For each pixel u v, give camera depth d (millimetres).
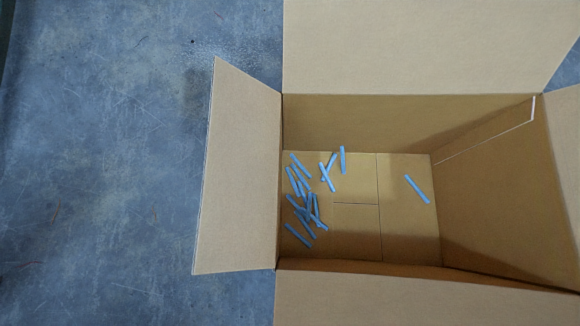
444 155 748
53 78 893
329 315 380
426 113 573
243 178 416
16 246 787
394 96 510
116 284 761
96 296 756
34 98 879
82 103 876
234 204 398
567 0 429
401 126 637
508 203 555
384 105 543
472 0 426
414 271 547
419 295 411
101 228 793
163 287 757
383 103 535
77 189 818
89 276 767
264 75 894
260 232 427
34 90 885
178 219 795
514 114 544
